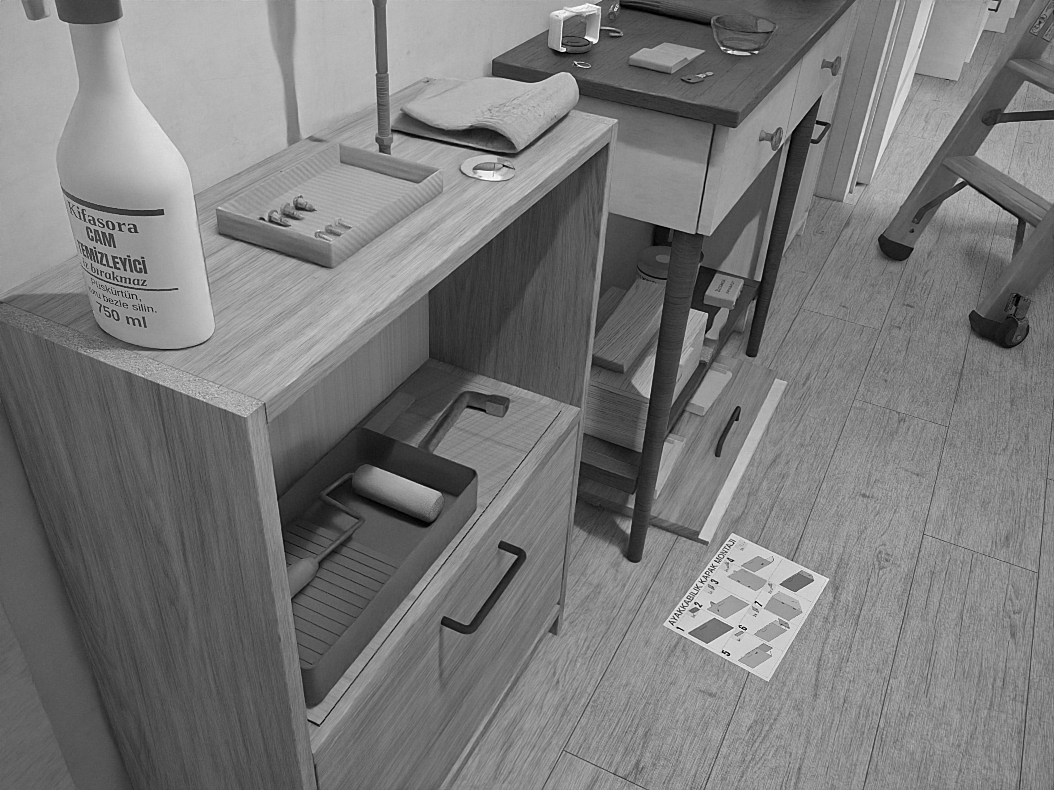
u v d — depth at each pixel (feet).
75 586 2.688
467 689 3.816
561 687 4.658
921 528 5.697
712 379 6.636
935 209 8.221
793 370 6.979
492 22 4.065
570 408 4.043
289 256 2.456
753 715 4.586
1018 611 5.207
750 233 6.909
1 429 2.422
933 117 11.504
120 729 3.092
